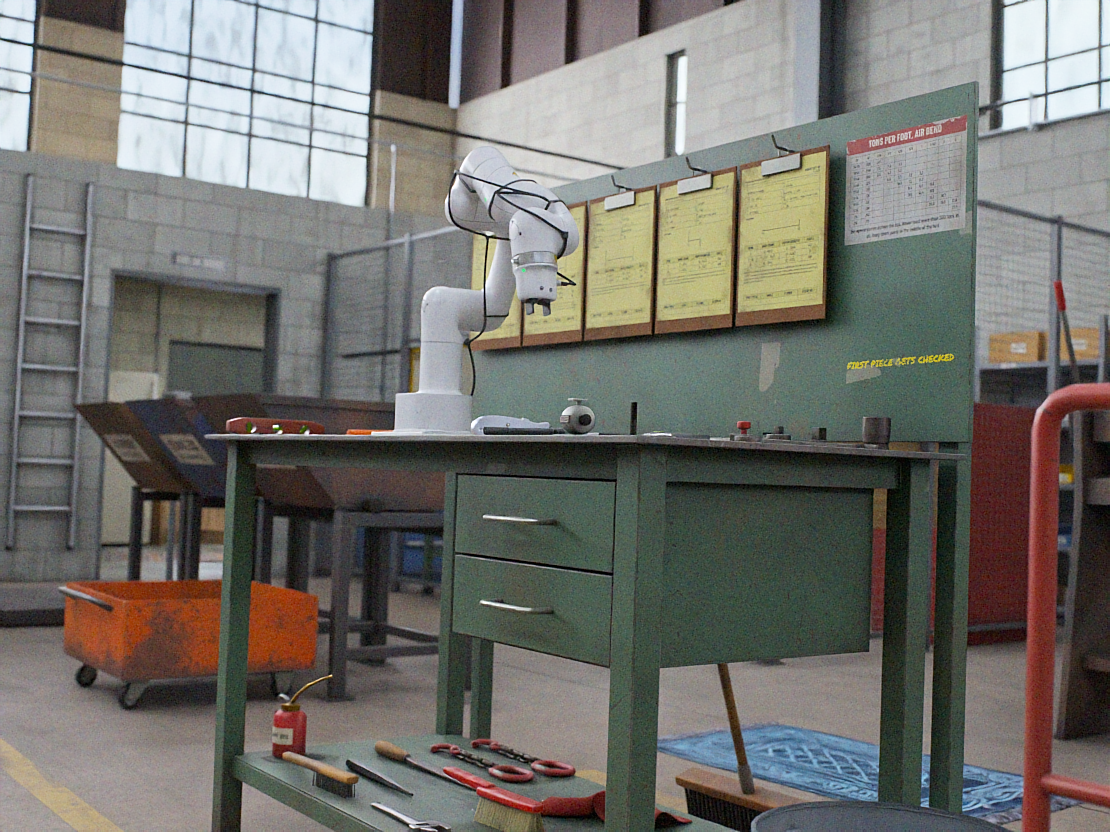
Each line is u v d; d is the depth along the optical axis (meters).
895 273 2.283
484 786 2.425
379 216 10.077
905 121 2.284
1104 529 4.577
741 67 11.240
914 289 2.248
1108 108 8.395
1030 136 8.903
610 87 12.701
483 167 2.370
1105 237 8.413
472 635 2.101
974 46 9.313
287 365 9.608
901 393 2.258
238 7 13.618
